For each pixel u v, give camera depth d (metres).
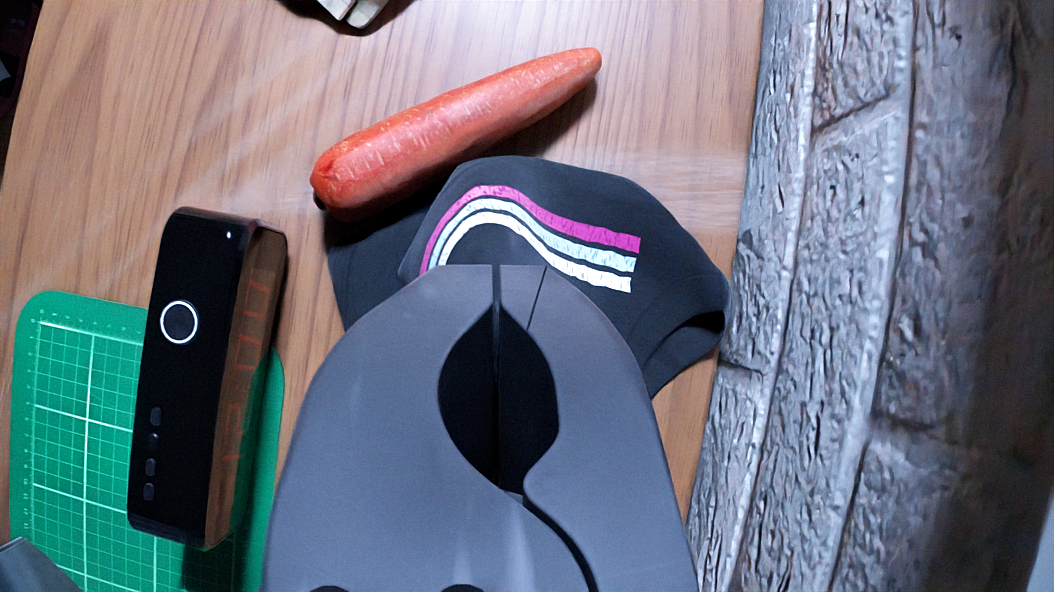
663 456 0.102
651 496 0.095
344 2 0.307
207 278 0.259
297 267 0.322
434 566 0.084
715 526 0.325
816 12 0.291
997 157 0.151
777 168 0.321
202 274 0.259
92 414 0.317
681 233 0.314
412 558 0.085
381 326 0.129
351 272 0.308
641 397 0.112
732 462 0.320
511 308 0.139
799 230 0.289
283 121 0.319
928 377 0.173
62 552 0.319
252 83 0.318
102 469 0.319
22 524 0.318
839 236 0.244
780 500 0.257
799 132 0.297
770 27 0.353
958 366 0.159
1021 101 0.141
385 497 0.093
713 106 0.327
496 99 0.292
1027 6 0.137
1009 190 0.145
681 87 0.326
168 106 0.316
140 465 0.258
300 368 0.324
